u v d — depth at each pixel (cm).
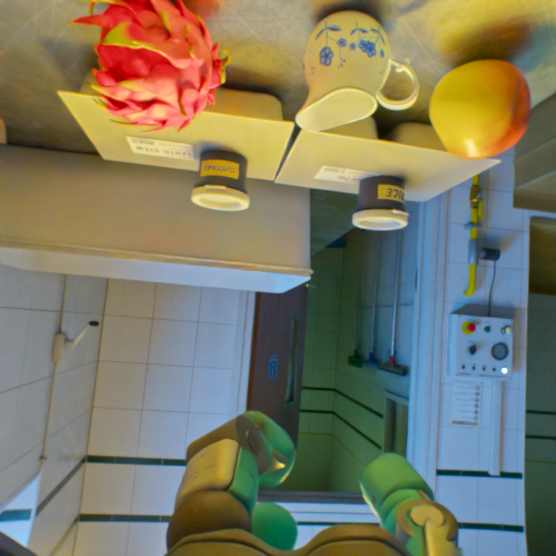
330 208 90.2
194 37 32.6
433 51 38.7
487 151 39.0
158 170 71.2
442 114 38.7
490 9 33.6
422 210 235.3
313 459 479.9
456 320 215.8
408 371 310.6
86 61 44.6
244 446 16.2
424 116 50.1
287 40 38.8
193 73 33.6
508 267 230.5
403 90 45.2
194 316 204.9
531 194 235.2
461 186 230.8
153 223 69.8
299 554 12.2
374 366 361.2
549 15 34.2
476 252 220.4
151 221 69.8
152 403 198.8
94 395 195.5
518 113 37.5
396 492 19.0
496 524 217.0
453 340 216.3
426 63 40.4
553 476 443.7
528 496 438.0
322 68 34.1
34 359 125.2
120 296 200.9
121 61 31.7
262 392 231.3
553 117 211.4
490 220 231.5
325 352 491.7
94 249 67.7
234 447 15.6
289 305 266.7
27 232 67.0
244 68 43.6
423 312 226.1
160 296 203.5
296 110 51.1
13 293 108.1
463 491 216.1
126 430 196.2
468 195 230.9
